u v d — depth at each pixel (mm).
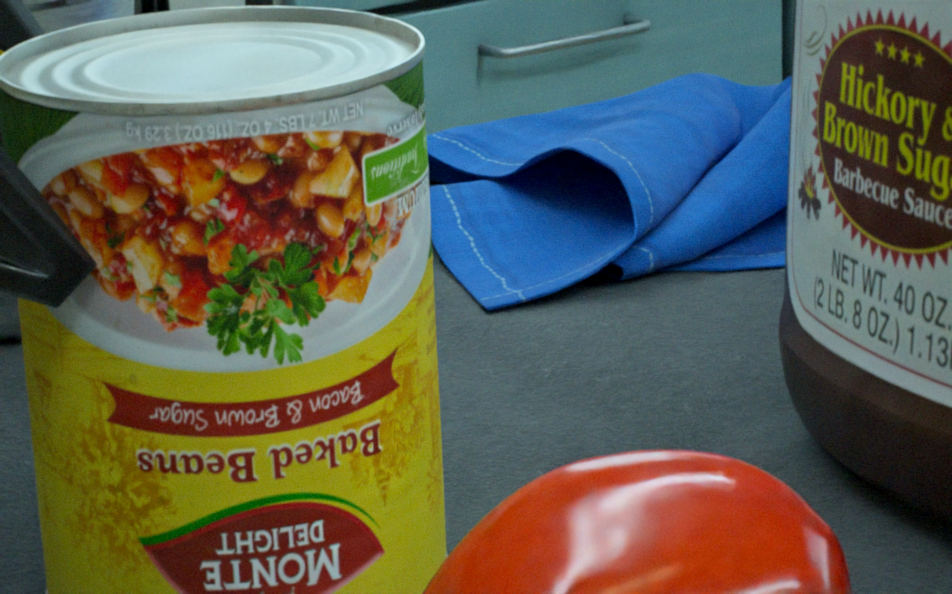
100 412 454
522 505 392
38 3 607
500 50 2263
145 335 445
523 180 709
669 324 621
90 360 452
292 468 454
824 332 521
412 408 469
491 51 2269
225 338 444
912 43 483
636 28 2333
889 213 494
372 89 446
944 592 480
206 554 456
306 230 443
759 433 557
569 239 675
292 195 440
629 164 664
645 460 391
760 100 761
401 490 470
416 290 466
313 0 2177
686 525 378
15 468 560
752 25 2460
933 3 477
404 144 456
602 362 598
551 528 384
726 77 2457
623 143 676
